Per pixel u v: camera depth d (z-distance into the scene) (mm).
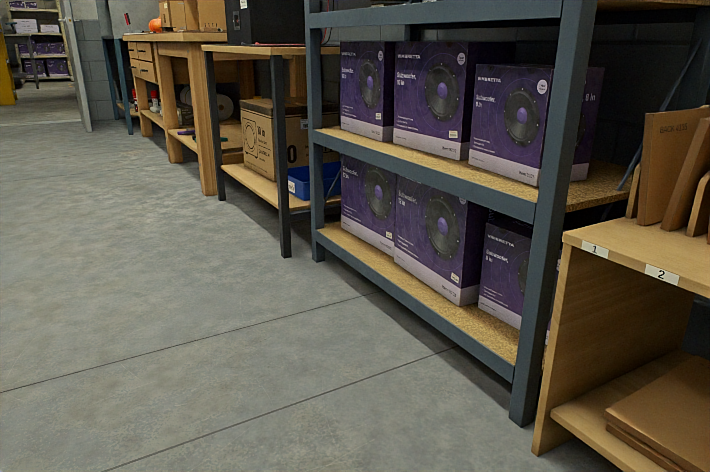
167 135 3567
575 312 979
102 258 2058
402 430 1152
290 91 3007
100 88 5542
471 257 1358
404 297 1490
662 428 922
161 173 3373
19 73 9818
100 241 2232
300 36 2332
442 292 1457
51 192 2949
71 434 1139
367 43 1592
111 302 1713
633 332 1117
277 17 2250
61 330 1547
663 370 1164
